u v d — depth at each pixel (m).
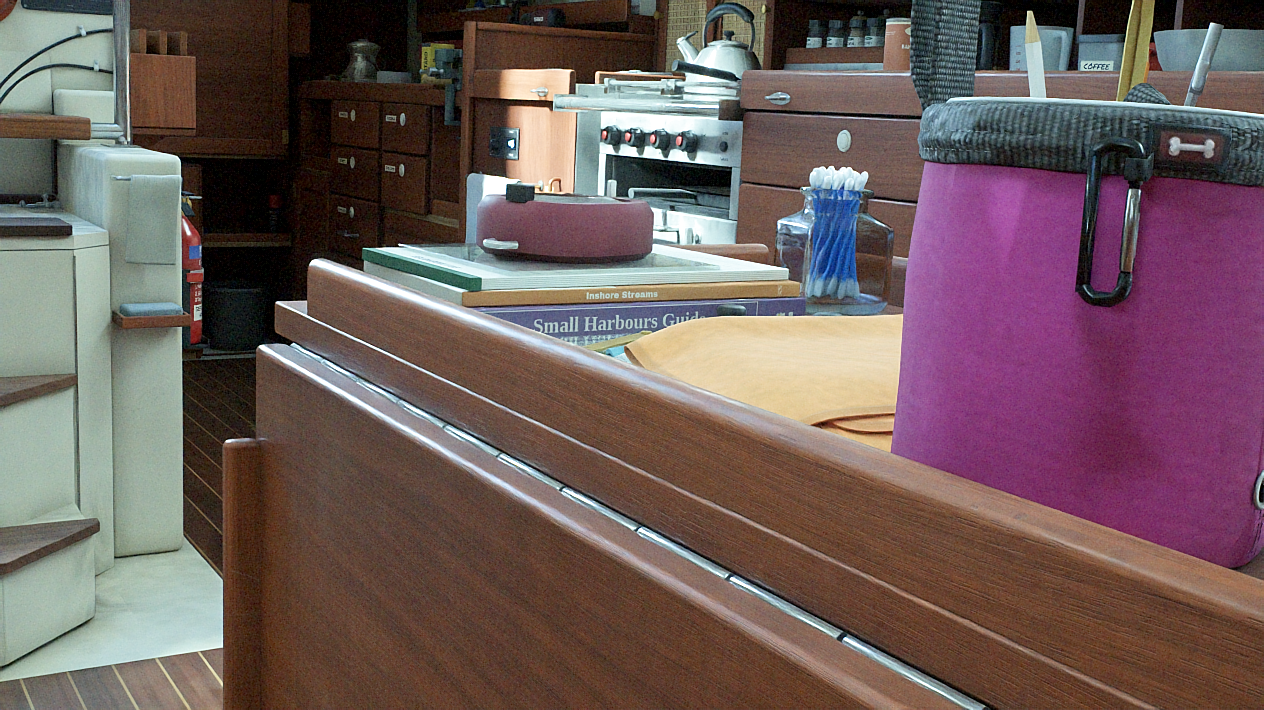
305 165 4.524
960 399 0.376
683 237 2.646
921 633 0.344
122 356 2.522
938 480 0.342
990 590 0.324
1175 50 1.858
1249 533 0.373
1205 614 0.275
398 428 0.581
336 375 0.676
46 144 2.875
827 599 0.374
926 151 0.396
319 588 0.676
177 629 2.258
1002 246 0.366
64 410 2.351
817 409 0.477
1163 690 0.284
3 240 2.288
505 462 0.530
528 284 0.670
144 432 2.565
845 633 0.367
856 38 3.018
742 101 2.384
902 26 2.137
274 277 4.861
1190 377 0.355
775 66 3.155
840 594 0.370
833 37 3.073
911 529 0.346
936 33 0.424
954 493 0.335
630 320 0.697
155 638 2.217
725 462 0.414
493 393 0.548
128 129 2.731
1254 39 1.790
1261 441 0.369
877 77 2.090
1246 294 0.357
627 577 0.424
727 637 0.380
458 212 3.524
